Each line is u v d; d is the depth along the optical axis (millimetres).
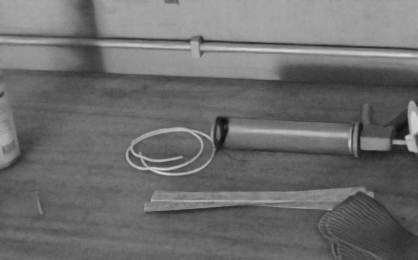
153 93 2099
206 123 1983
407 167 1793
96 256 1683
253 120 1891
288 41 2046
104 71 2196
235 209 1748
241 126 1907
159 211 1766
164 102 2065
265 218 1719
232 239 1682
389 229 1626
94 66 2197
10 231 1764
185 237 1700
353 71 2037
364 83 2042
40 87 2172
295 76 2077
